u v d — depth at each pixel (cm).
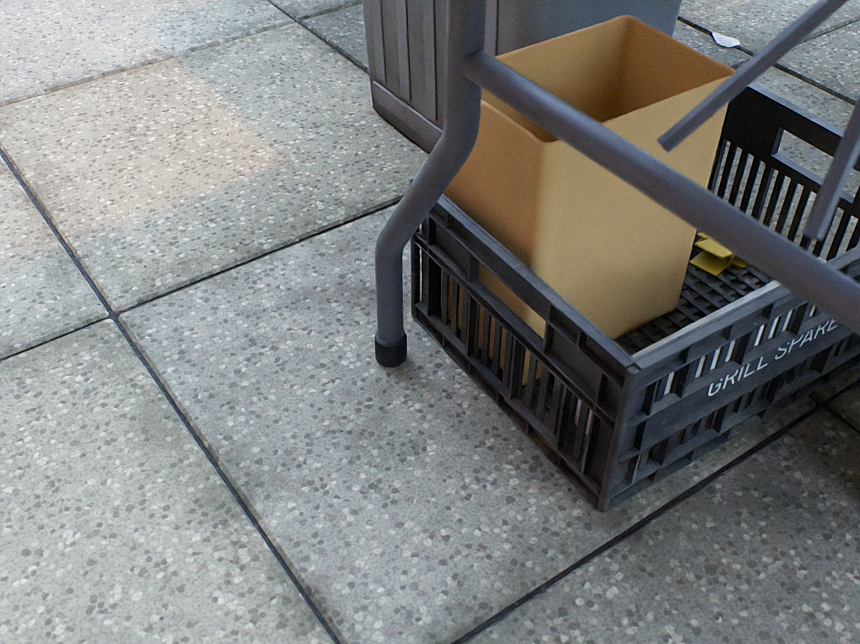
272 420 86.6
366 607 72.5
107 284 100.9
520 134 72.9
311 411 87.5
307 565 75.3
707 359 74.6
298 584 74.6
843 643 70.4
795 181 97.6
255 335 95.0
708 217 48.3
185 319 96.8
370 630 71.1
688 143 80.9
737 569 75.1
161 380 90.8
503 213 79.3
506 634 70.9
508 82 58.2
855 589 73.8
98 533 77.6
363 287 100.6
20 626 71.4
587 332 70.5
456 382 90.2
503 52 97.1
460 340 91.3
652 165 51.1
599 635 70.9
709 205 48.5
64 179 115.6
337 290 100.2
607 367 70.8
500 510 79.2
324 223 109.0
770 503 79.9
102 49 141.1
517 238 79.0
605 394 73.0
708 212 48.3
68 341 94.4
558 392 79.0
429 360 92.4
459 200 84.7
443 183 70.0
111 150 120.4
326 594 73.4
